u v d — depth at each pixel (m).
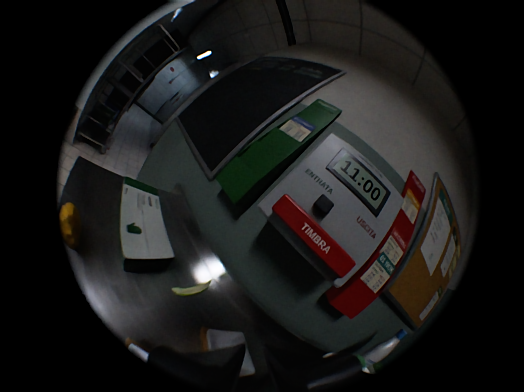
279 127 0.365
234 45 1.252
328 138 0.196
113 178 0.159
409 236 0.179
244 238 0.328
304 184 0.187
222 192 0.384
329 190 0.175
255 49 1.201
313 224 0.151
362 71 0.393
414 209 0.195
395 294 0.138
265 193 0.347
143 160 1.326
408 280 0.134
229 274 0.281
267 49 1.106
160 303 0.101
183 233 0.331
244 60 1.622
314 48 0.595
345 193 0.167
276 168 0.314
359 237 0.145
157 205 0.239
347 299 0.169
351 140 0.320
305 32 0.551
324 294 0.232
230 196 0.304
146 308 0.065
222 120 0.469
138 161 1.188
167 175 0.507
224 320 0.173
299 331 0.203
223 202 0.374
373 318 0.142
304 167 0.194
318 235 0.146
